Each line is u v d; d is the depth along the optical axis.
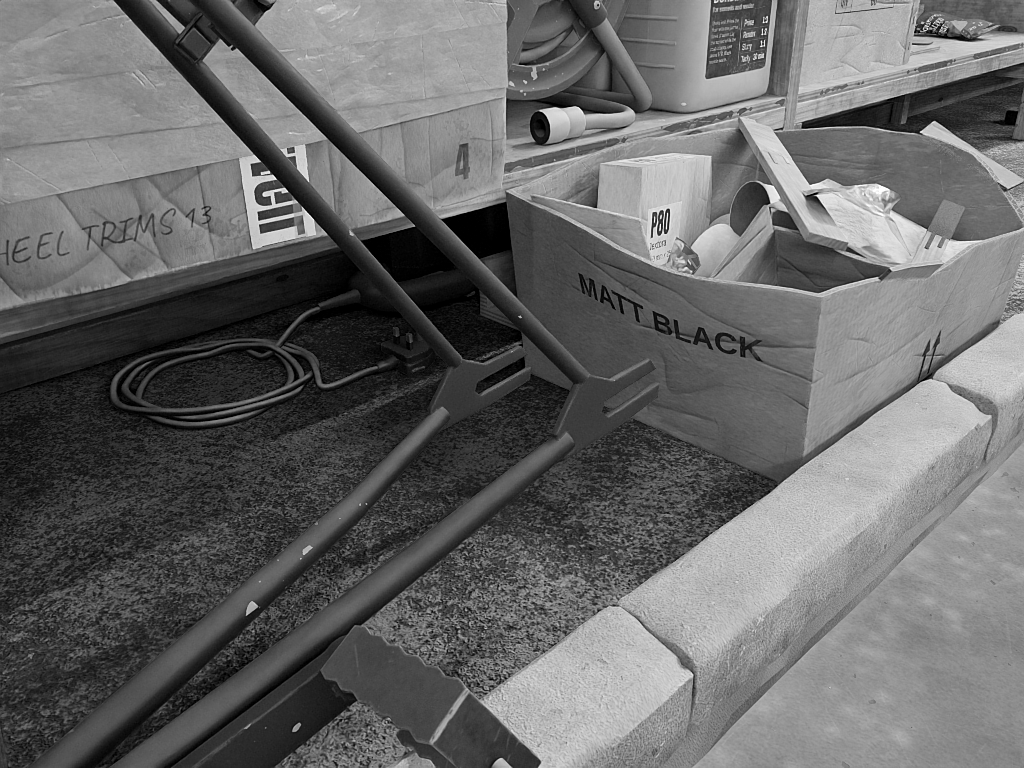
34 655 0.560
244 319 1.050
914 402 0.744
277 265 1.074
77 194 0.516
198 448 0.785
